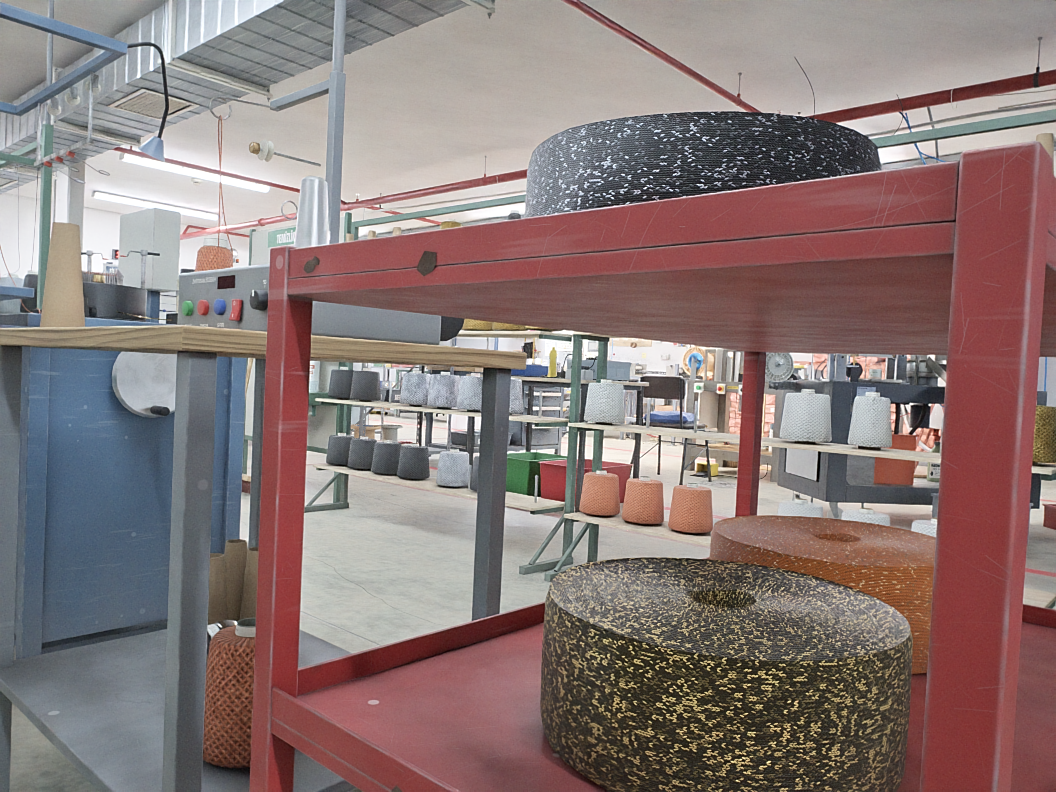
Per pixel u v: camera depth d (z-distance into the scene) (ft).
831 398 14.645
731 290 1.411
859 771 1.589
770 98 17.277
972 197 0.925
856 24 13.600
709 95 17.272
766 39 14.355
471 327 11.223
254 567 4.543
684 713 1.570
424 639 2.413
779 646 1.632
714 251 1.157
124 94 15.165
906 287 1.260
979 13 13.002
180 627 2.628
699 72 16.023
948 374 0.942
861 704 1.583
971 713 0.921
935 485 15.666
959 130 7.503
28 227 32.269
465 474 11.620
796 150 1.610
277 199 30.368
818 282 1.251
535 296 1.683
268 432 1.977
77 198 21.247
